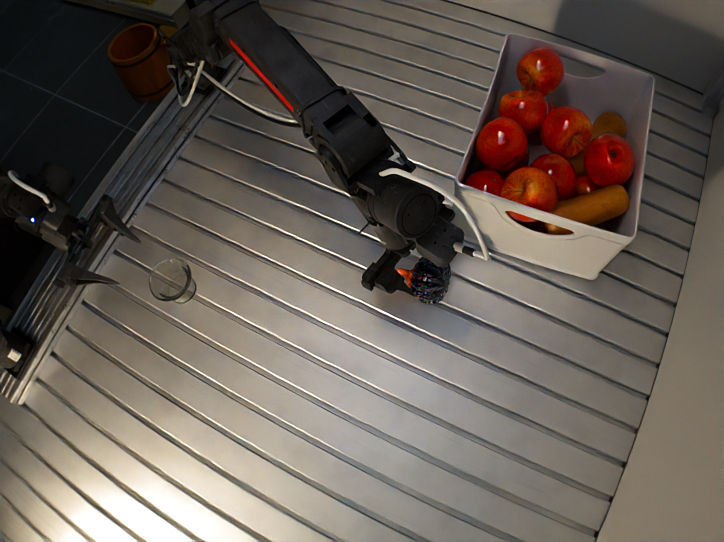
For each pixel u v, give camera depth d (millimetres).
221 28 533
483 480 650
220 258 811
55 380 758
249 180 863
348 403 706
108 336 778
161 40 2009
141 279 811
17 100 2330
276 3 1038
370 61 942
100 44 2405
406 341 732
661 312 708
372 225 617
